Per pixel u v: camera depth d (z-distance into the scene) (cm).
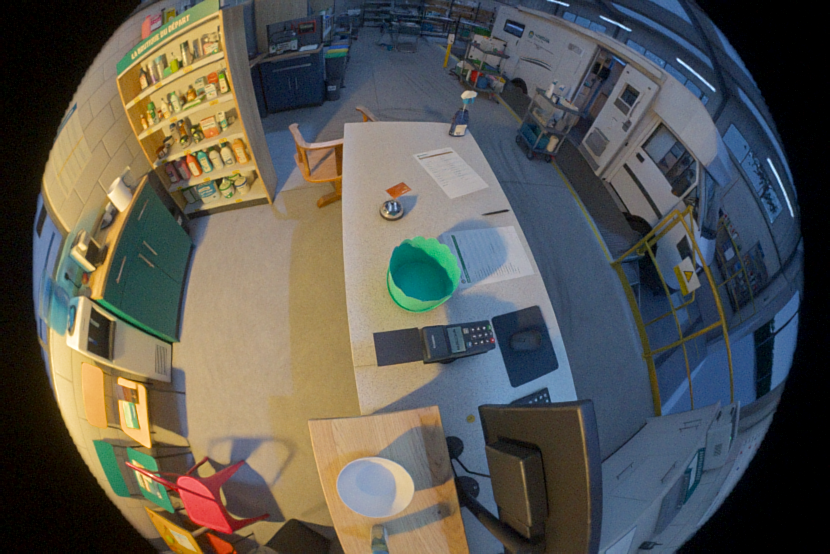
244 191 175.4
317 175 159.0
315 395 133.2
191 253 159.0
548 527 19.4
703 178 143.3
